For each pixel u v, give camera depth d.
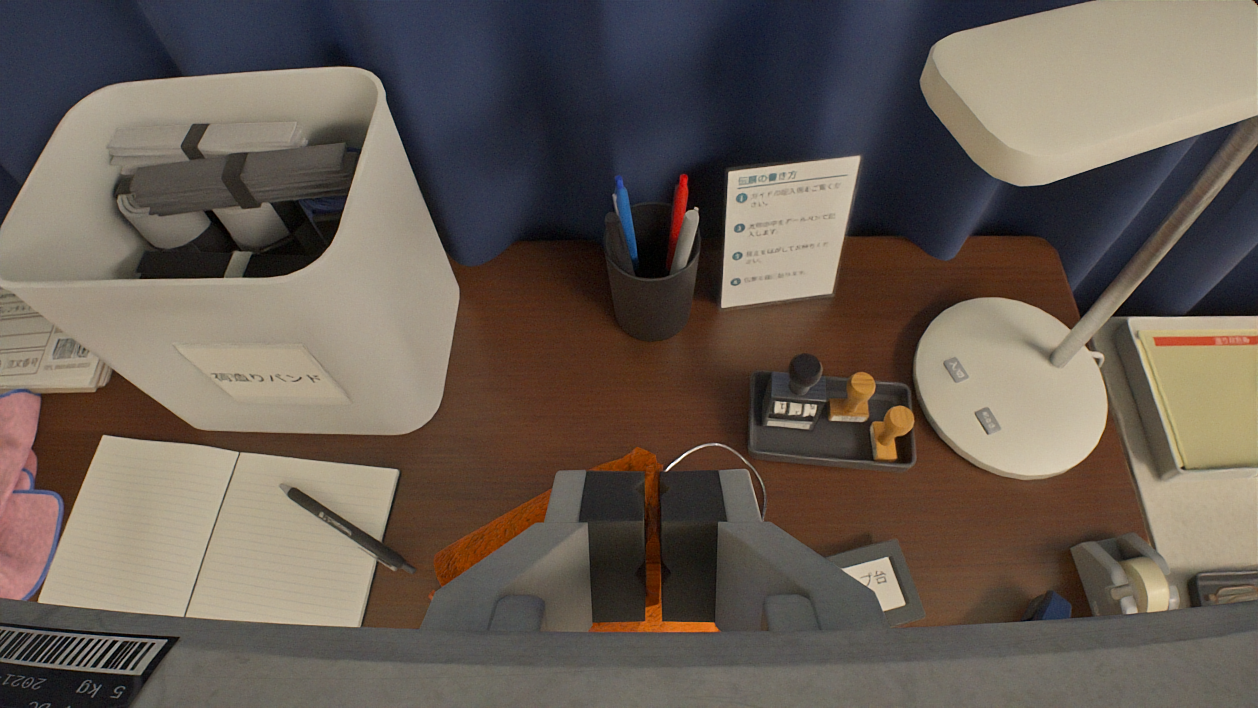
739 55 0.562
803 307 0.675
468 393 0.640
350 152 0.533
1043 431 0.580
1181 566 0.637
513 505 0.587
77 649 0.062
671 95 0.569
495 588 0.084
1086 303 0.851
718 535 0.099
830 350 0.651
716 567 0.102
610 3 0.456
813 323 0.666
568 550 0.096
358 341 0.484
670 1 0.492
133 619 0.068
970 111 0.247
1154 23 0.269
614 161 0.585
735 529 0.097
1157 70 0.254
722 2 0.529
